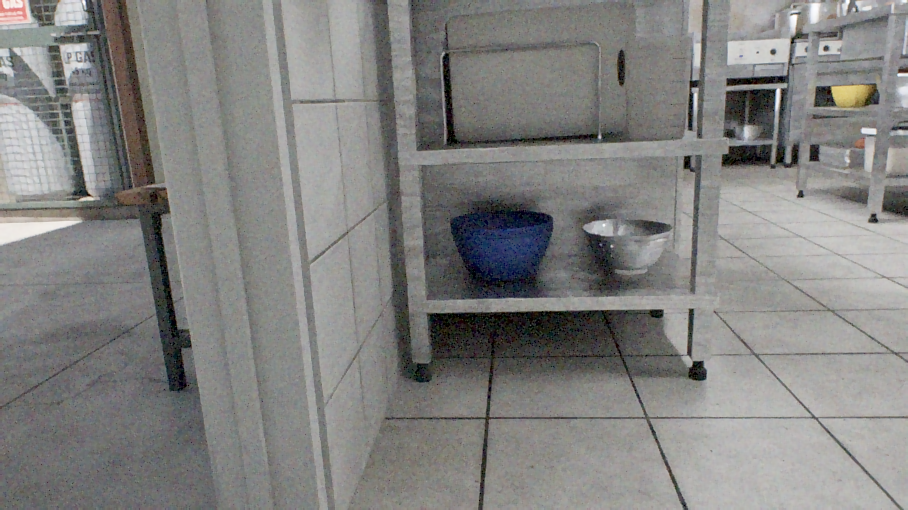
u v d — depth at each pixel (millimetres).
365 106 1153
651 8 1531
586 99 1399
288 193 749
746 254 2343
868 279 1978
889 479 984
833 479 991
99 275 2507
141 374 1525
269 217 745
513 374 1424
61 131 4076
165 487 1057
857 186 3731
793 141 4585
